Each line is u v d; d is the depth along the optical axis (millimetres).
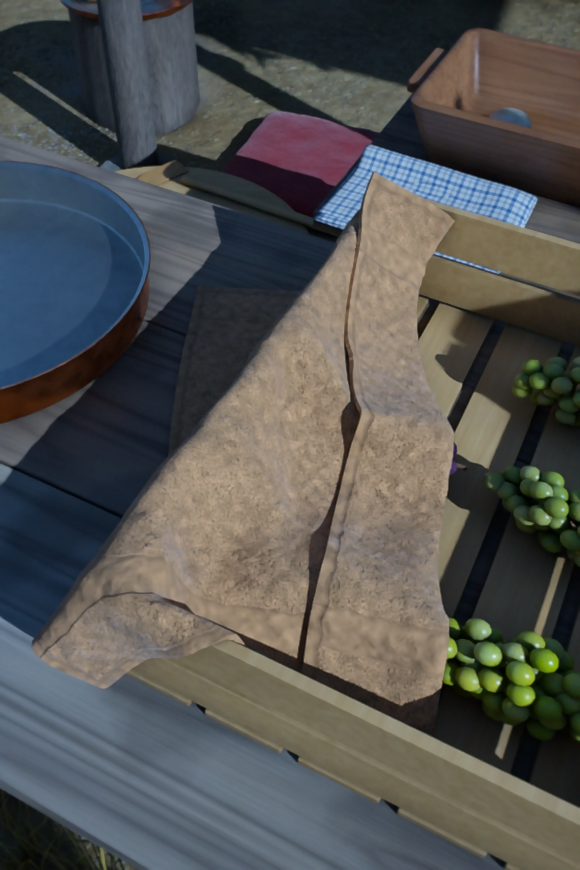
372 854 511
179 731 558
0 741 550
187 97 2455
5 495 682
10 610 614
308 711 474
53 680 579
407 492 630
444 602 619
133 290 857
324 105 2607
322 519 602
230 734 557
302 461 632
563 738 554
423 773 460
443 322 828
